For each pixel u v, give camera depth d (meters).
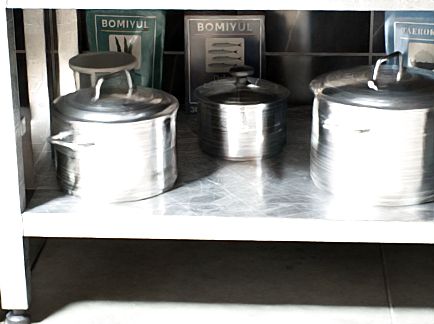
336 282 1.900
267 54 2.180
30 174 2.295
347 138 1.693
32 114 2.203
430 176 1.703
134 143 1.703
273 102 1.874
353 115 1.676
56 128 1.741
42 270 1.951
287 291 1.870
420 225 1.661
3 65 1.613
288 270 1.944
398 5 1.552
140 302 1.837
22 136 2.268
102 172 1.712
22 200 1.702
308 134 2.026
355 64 2.176
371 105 1.667
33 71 2.173
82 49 2.198
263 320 1.777
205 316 1.791
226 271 1.942
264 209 1.703
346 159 1.705
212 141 1.902
